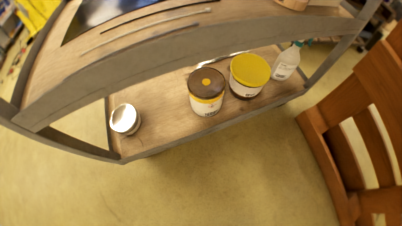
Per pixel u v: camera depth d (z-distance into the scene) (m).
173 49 0.156
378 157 0.352
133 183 0.591
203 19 0.190
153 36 0.172
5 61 1.190
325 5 0.254
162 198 0.570
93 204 0.527
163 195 0.576
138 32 0.181
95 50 0.170
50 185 0.527
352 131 0.692
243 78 0.442
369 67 0.275
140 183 0.593
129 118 0.457
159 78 0.584
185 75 0.589
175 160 0.643
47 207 0.462
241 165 0.636
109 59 0.129
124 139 0.478
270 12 0.207
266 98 0.550
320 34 0.226
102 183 0.578
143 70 0.164
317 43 0.856
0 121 0.079
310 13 0.223
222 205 0.563
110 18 0.201
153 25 0.186
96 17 0.209
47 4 1.056
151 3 0.214
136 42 0.168
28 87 0.148
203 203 0.566
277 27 0.179
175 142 0.472
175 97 0.547
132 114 0.463
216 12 0.199
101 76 0.141
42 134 0.163
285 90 0.567
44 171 0.556
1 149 0.537
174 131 0.494
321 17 0.181
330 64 0.409
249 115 0.532
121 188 0.576
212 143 0.677
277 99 0.549
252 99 0.547
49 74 0.156
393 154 0.593
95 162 0.618
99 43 0.176
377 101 0.274
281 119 0.728
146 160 0.638
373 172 0.565
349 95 0.450
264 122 0.721
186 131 0.495
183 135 0.489
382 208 0.280
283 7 0.220
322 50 0.982
